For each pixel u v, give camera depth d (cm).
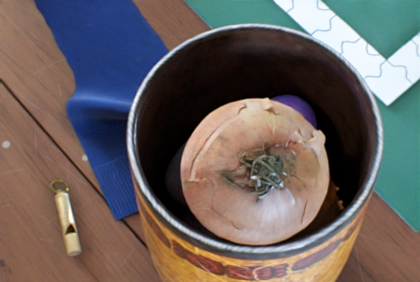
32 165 74.9
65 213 72.3
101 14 80.2
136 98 55.9
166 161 66.0
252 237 51.0
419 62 78.0
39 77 78.0
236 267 54.1
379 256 72.1
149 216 55.5
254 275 55.1
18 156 75.2
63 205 72.5
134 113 55.5
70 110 75.1
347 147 62.2
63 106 77.0
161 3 80.9
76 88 77.3
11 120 76.5
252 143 49.6
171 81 59.0
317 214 56.6
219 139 50.2
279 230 50.8
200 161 50.4
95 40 79.2
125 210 73.2
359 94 56.6
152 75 56.5
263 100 51.8
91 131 75.8
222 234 51.6
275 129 50.0
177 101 61.6
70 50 78.8
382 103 76.8
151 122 59.6
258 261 53.0
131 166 54.2
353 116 59.1
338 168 65.4
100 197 73.9
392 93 76.9
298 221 50.9
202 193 50.3
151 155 62.1
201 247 52.9
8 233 72.7
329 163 66.5
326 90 60.4
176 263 58.0
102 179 74.2
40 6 80.5
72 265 71.7
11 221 73.1
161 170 65.8
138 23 79.8
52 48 79.1
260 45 59.3
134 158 54.3
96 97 76.3
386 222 73.1
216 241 52.3
